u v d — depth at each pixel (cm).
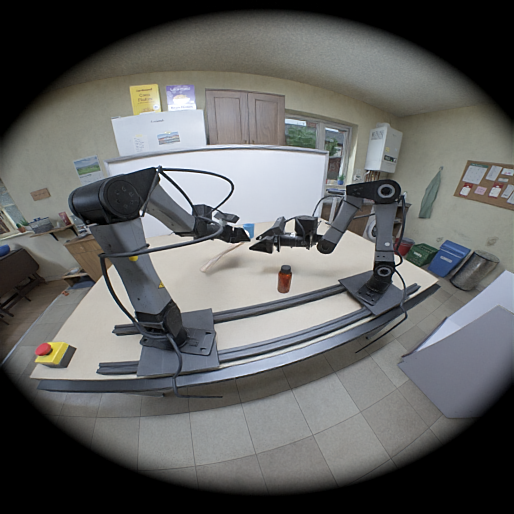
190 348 28.7
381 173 205.2
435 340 65.4
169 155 74.1
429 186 152.4
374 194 29.7
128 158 66.8
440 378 44.4
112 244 16.7
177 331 26.6
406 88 80.8
